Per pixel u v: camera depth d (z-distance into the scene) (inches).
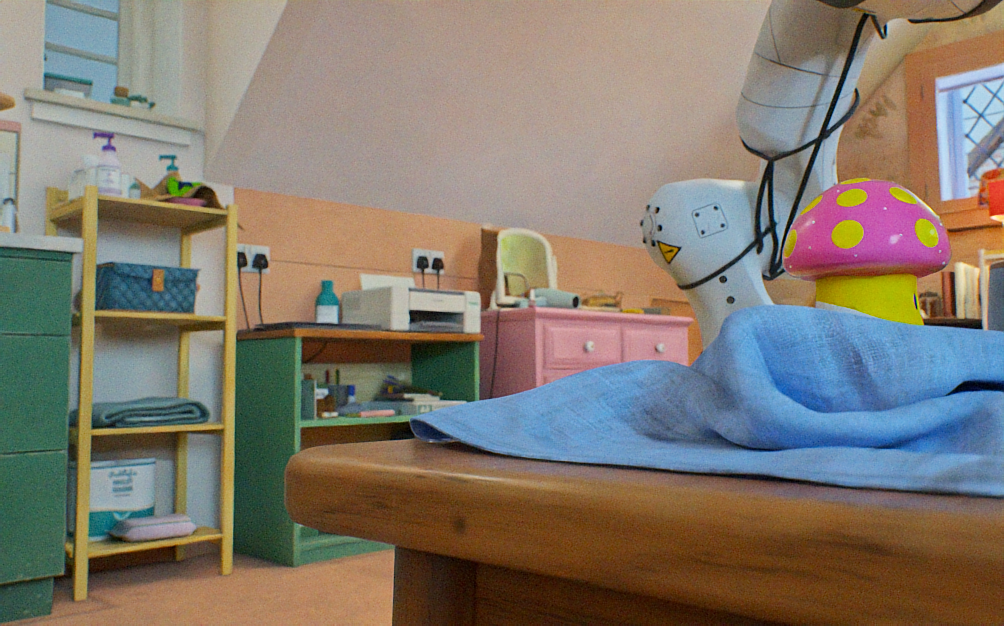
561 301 129.63
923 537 5.65
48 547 80.48
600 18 125.91
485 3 114.26
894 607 5.71
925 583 5.59
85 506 88.10
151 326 107.24
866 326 9.18
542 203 150.23
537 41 123.29
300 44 105.47
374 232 131.12
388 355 131.45
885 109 174.58
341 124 117.16
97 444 102.04
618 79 136.99
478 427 11.20
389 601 85.75
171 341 108.83
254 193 117.95
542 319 125.04
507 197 144.60
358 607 83.63
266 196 119.15
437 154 129.77
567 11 121.98
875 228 16.65
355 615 80.84
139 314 93.10
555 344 125.58
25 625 78.61
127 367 104.95
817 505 6.28
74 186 98.02
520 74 126.25
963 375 8.76
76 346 101.14
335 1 103.59
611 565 7.28
